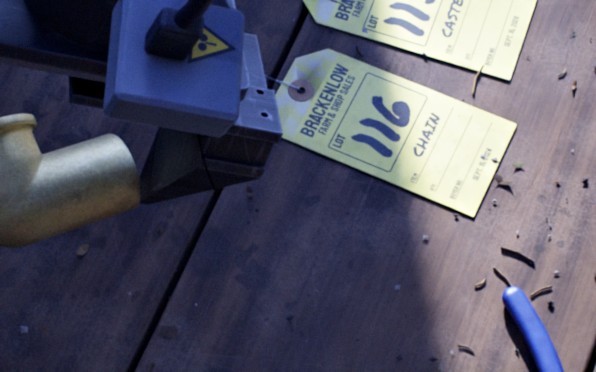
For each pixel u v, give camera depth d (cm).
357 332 74.9
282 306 75.4
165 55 42.7
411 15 83.0
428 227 77.5
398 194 78.3
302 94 80.6
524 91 81.2
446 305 75.6
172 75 42.8
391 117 80.1
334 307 75.4
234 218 77.5
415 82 81.3
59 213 61.7
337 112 80.2
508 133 79.9
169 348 74.3
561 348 74.7
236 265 76.3
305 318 75.1
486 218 77.8
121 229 77.0
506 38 82.5
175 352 74.2
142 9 43.2
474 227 77.6
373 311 75.4
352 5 83.2
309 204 77.9
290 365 74.0
